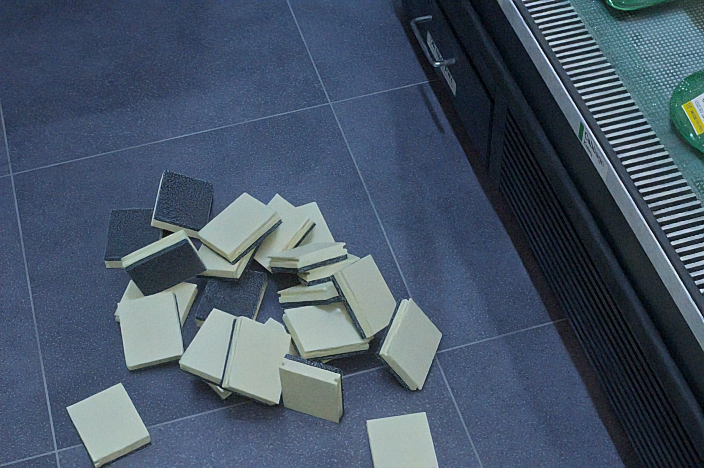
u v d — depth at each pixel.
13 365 1.963
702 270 1.434
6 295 2.056
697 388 1.436
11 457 1.854
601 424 1.865
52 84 2.391
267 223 2.011
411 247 2.101
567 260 1.803
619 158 1.556
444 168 2.218
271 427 1.877
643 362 1.602
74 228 2.148
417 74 2.382
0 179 2.229
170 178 2.149
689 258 1.447
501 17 1.804
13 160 2.260
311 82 2.375
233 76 2.391
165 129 2.302
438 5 2.123
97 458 1.818
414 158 2.236
